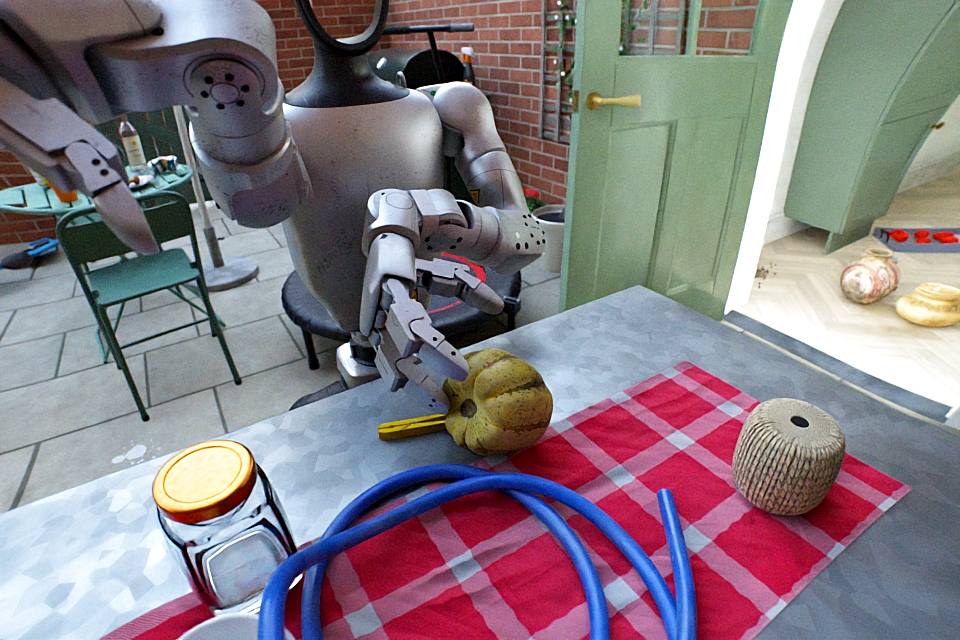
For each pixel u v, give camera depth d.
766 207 2.176
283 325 2.372
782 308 2.375
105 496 0.413
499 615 0.323
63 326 2.420
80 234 1.469
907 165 2.889
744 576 0.336
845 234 2.953
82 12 0.226
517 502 0.403
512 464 0.438
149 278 1.786
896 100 2.456
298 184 0.396
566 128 2.801
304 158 0.547
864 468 0.414
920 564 0.346
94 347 2.241
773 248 3.011
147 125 3.605
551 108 2.827
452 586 0.342
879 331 2.166
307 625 0.306
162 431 1.744
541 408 0.410
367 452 0.457
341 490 0.420
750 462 0.373
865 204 2.838
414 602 0.333
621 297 0.702
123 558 0.362
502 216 0.568
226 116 0.284
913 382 1.848
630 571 0.347
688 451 0.444
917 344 2.068
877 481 0.402
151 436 1.721
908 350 2.031
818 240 3.115
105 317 1.688
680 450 0.446
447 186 2.520
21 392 1.957
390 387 0.434
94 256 1.513
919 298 2.164
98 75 0.245
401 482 0.412
